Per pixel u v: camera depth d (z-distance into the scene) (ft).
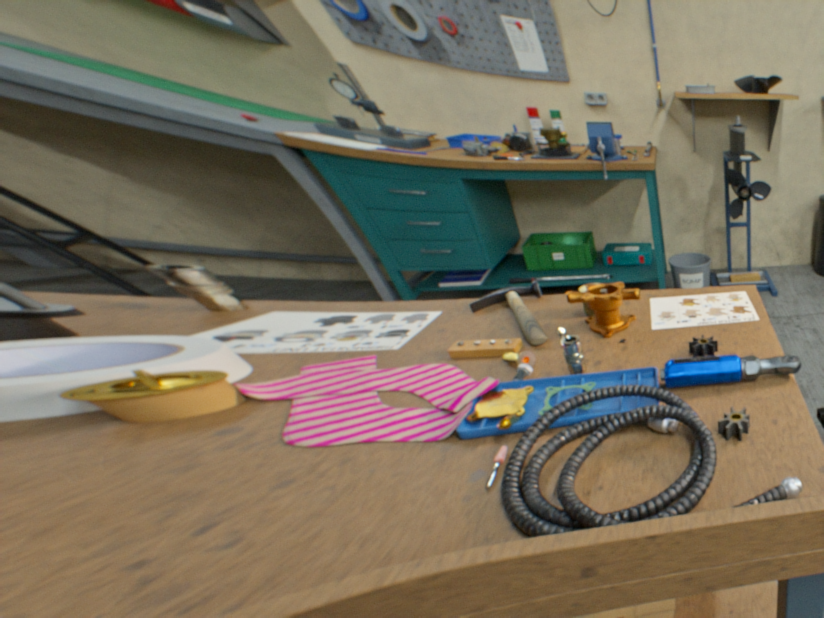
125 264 10.551
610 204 10.958
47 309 2.536
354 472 1.845
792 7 9.712
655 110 10.156
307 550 1.589
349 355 2.558
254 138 7.679
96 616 1.535
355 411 2.143
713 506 1.686
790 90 10.440
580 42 9.385
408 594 1.277
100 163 9.870
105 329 2.721
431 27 9.050
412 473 1.827
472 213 8.435
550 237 10.678
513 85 9.548
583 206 10.876
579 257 10.156
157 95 8.050
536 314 3.025
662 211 11.249
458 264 8.830
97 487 1.890
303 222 10.309
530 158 8.458
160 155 9.807
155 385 2.112
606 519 1.493
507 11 9.032
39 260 10.309
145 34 9.188
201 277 2.851
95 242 10.209
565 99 9.781
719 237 11.825
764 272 11.709
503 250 9.618
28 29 9.240
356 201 8.143
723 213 11.537
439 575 1.267
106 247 10.420
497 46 9.217
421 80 9.383
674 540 1.380
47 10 9.150
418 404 2.195
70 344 2.362
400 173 8.008
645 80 9.853
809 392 7.403
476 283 9.375
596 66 9.599
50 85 7.509
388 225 8.353
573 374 2.378
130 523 1.756
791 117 10.721
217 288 2.883
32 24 9.216
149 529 1.729
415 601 1.295
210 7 8.945
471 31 9.101
